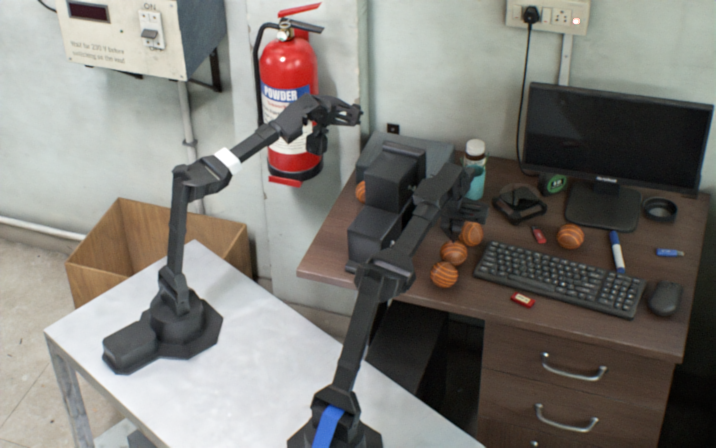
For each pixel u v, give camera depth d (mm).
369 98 2972
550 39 2651
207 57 3112
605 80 2657
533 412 2611
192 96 3223
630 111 2493
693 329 3000
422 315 3006
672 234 2604
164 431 2442
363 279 2223
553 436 2633
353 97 2890
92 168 3586
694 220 2637
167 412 2485
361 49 2824
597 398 2500
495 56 2739
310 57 2738
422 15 2752
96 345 2672
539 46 2674
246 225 3378
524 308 2451
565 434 2612
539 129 2604
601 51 2616
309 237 3264
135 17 2787
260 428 2426
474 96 2834
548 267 2516
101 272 3258
